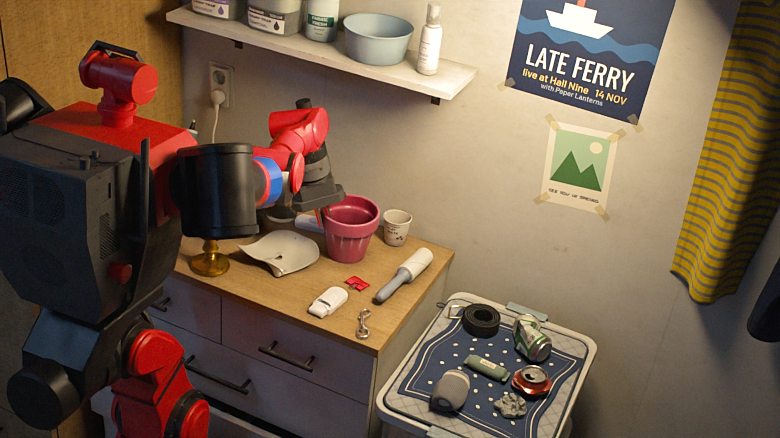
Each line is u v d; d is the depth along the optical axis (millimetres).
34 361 1452
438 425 1728
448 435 1709
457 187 2089
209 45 2219
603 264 2012
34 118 1481
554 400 1824
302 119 1858
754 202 1759
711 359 2001
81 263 1322
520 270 2118
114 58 1408
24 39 1753
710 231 1798
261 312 1912
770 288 1726
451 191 2101
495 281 2164
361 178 2200
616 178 1902
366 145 2148
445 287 2240
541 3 1799
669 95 1772
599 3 1748
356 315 1901
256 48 2160
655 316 2014
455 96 1982
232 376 2068
